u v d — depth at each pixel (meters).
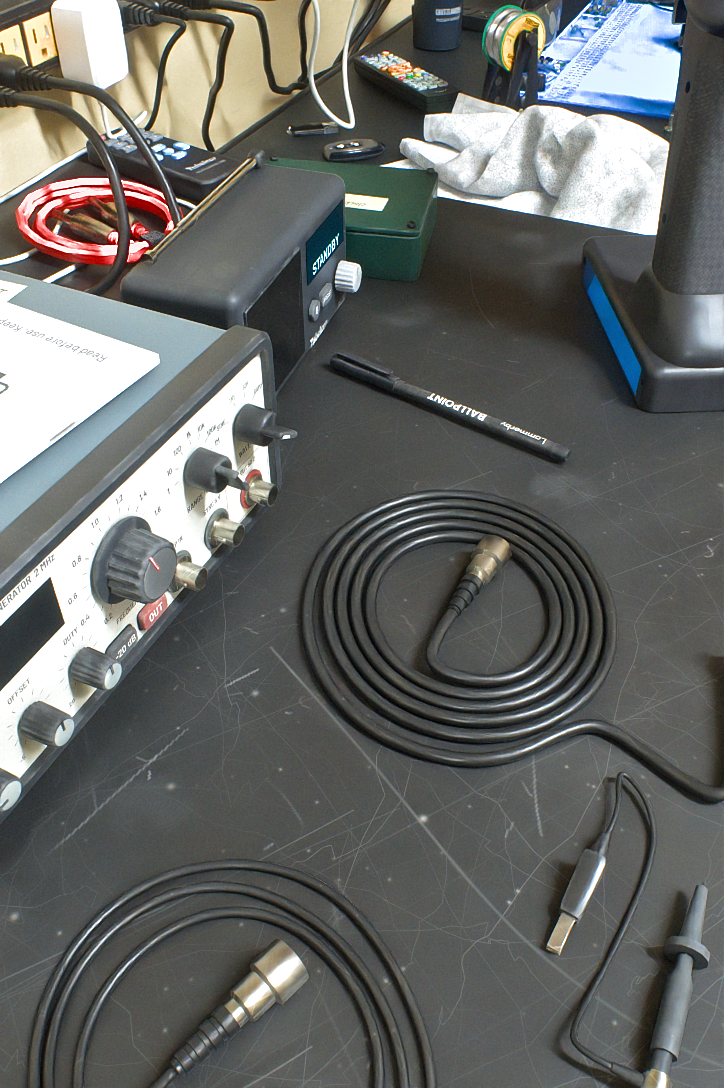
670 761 0.349
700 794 0.334
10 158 0.715
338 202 0.526
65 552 0.308
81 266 0.619
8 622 0.292
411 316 0.576
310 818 0.332
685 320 0.487
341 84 1.050
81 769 0.345
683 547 0.431
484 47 0.912
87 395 0.340
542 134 0.778
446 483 0.463
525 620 0.399
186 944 0.299
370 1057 0.276
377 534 0.429
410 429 0.494
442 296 0.594
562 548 0.424
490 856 0.322
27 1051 0.277
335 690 0.366
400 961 0.296
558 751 0.352
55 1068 0.273
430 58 1.117
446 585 0.413
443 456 0.478
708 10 0.402
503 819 0.332
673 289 0.491
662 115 0.981
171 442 0.346
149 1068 0.273
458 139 0.872
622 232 0.659
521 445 0.485
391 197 0.617
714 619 0.400
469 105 0.931
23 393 0.341
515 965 0.295
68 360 0.356
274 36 1.009
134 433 0.331
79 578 0.320
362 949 0.299
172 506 0.361
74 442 0.332
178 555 0.374
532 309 0.583
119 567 0.324
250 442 0.386
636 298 0.526
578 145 0.758
